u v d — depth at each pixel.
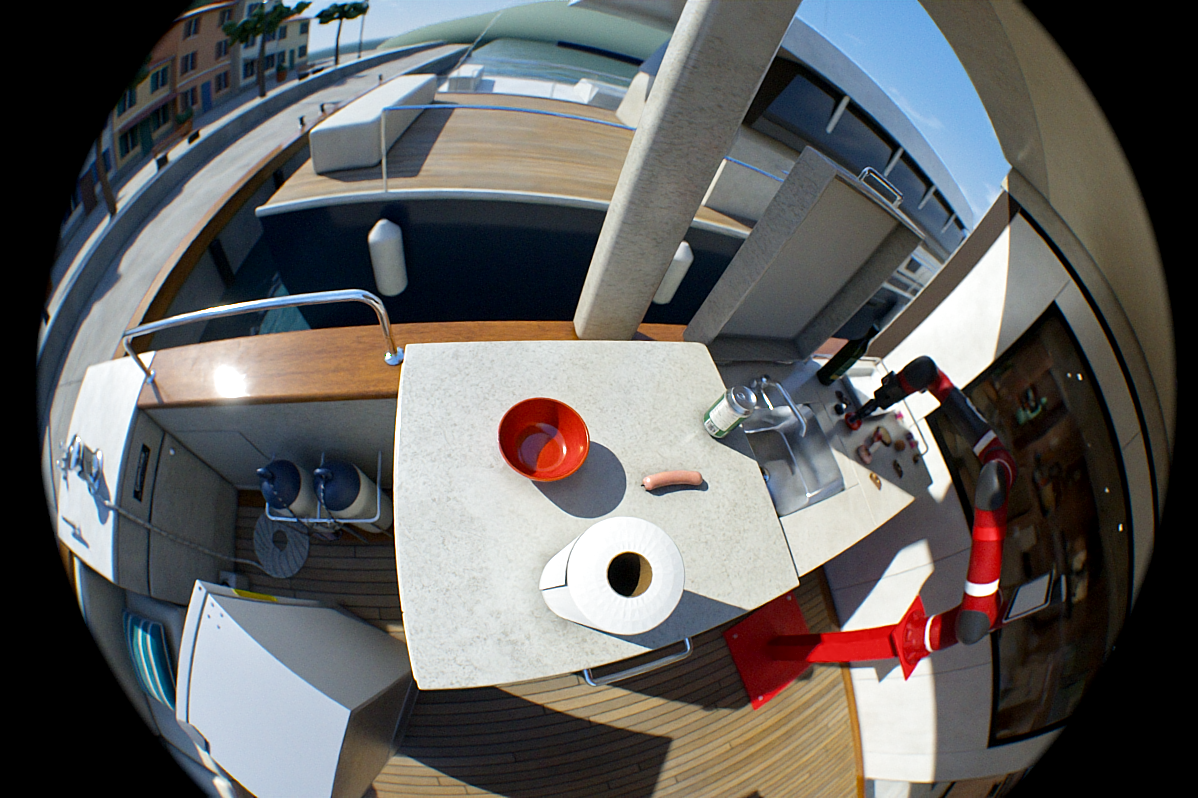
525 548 0.476
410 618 0.366
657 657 1.216
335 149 1.657
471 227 2.145
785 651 1.201
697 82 0.427
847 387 1.107
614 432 0.631
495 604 0.417
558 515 0.519
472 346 0.648
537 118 3.372
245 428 0.691
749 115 2.173
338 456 0.967
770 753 0.952
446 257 2.299
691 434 0.676
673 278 2.661
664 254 0.770
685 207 0.665
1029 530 2.962
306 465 0.967
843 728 1.035
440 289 2.568
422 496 0.471
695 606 0.486
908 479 0.965
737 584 0.523
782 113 2.073
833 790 0.735
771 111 2.056
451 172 2.072
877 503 0.853
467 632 0.381
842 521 0.779
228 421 0.637
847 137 2.266
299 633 0.480
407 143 2.282
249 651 0.276
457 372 0.607
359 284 2.256
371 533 1.149
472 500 0.493
